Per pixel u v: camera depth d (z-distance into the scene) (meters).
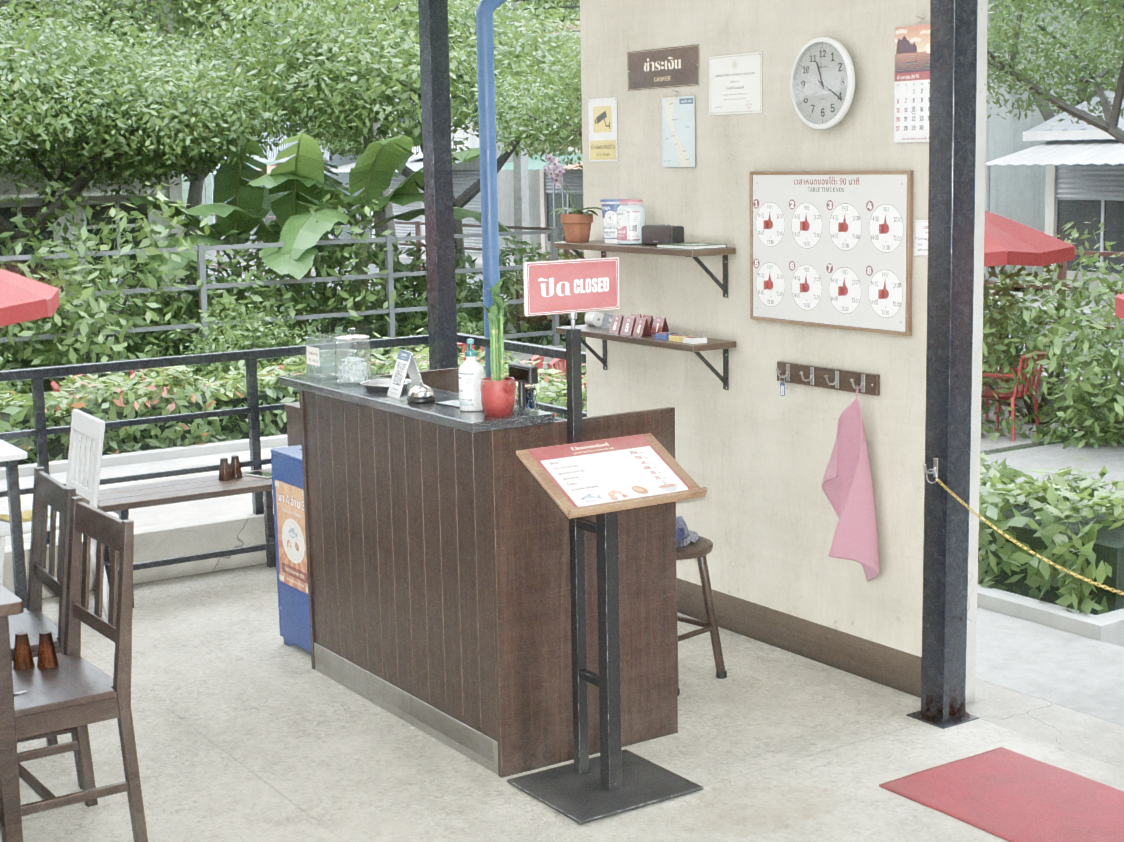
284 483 5.937
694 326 6.183
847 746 4.947
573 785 4.640
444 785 4.700
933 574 5.089
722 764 4.822
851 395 5.505
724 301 6.018
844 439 5.481
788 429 5.792
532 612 4.739
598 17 6.495
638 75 6.309
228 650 6.055
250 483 6.940
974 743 4.947
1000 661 5.757
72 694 4.145
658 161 6.264
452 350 7.630
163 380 10.457
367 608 5.402
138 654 6.022
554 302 4.499
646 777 4.689
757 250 5.812
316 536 5.685
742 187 5.867
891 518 5.405
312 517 5.697
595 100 6.565
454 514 4.839
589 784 4.645
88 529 4.374
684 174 6.139
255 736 5.132
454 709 4.965
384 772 4.809
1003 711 5.226
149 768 4.869
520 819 4.445
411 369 5.084
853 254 5.408
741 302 5.937
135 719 5.307
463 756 4.929
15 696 4.134
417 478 5.012
